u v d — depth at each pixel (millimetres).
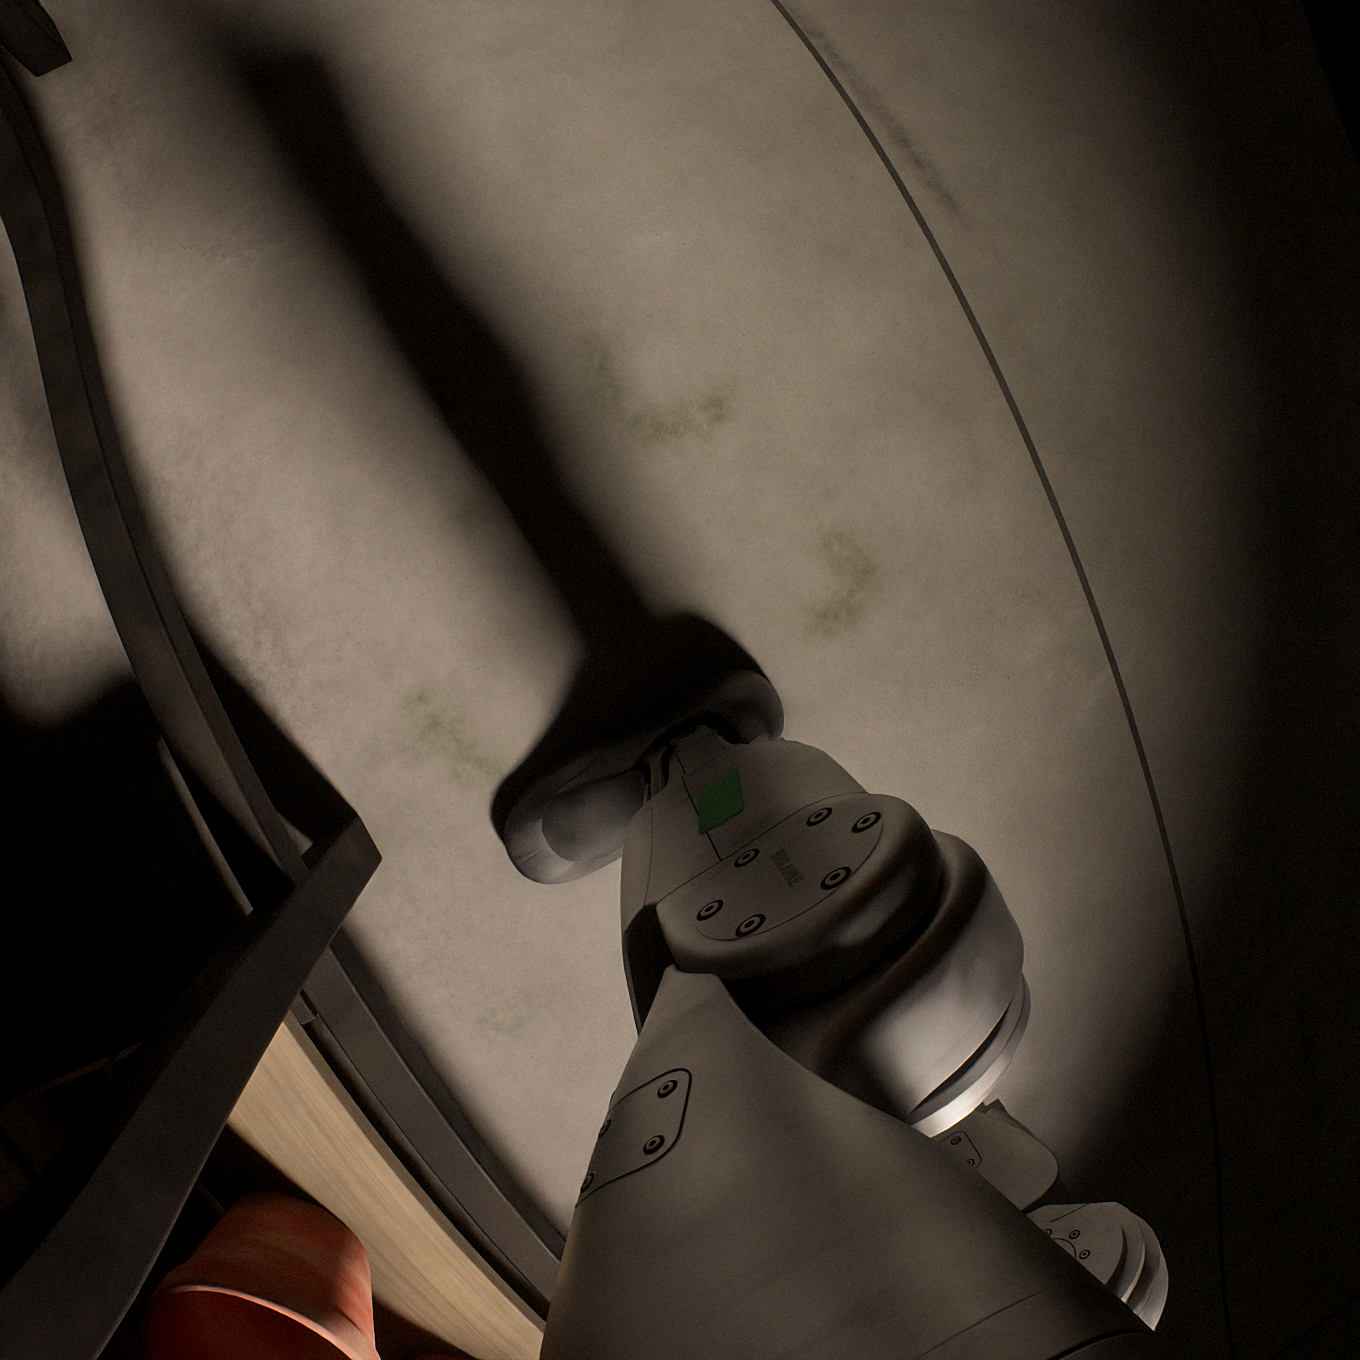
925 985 209
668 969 244
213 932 574
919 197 577
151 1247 177
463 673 578
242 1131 425
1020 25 565
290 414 540
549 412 564
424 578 567
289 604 556
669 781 462
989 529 614
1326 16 602
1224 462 636
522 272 549
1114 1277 263
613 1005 620
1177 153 598
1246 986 709
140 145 483
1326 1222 819
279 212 516
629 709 596
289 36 489
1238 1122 740
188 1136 232
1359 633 682
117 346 510
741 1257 120
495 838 594
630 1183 158
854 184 570
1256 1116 745
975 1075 222
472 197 537
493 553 571
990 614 622
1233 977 704
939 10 555
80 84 465
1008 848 647
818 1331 95
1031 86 574
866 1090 199
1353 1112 788
